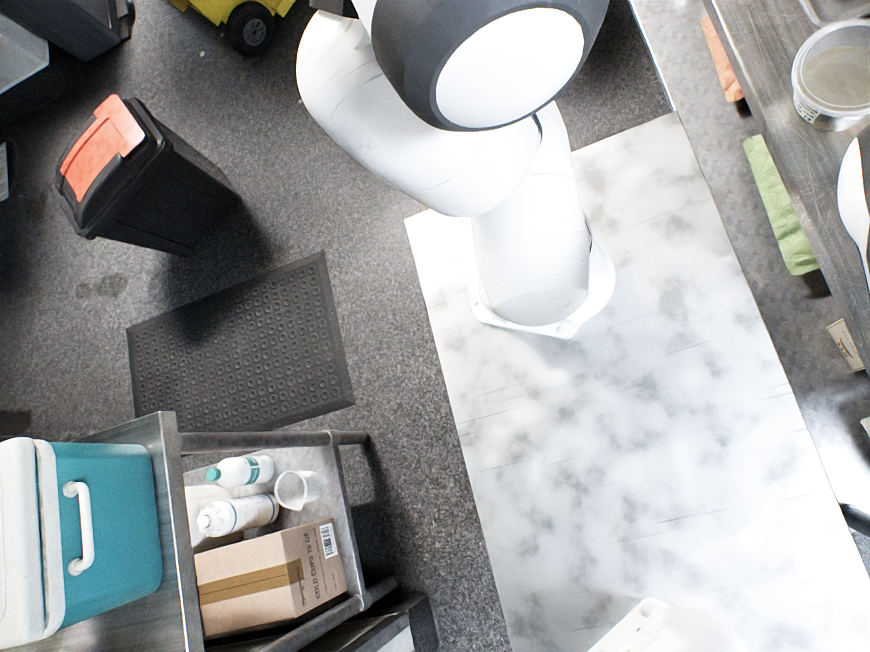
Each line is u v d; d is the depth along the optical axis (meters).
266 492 1.698
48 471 0.853
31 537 0.804
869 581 0.708
